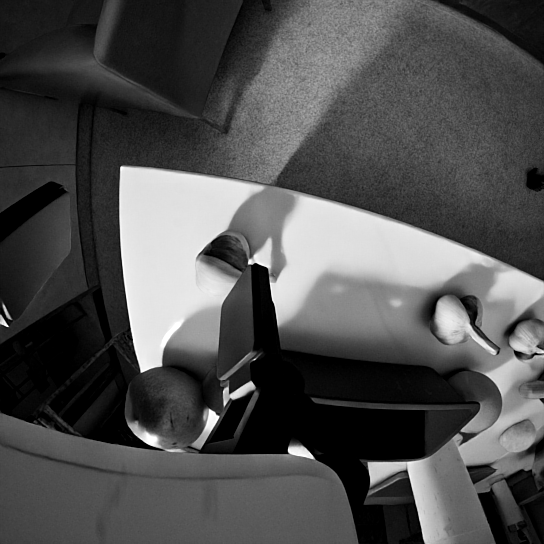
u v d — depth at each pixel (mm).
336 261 187
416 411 225
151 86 364
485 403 152
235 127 872
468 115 662
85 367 904
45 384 1831
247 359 61
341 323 211
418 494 203
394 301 193
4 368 1305
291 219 179
